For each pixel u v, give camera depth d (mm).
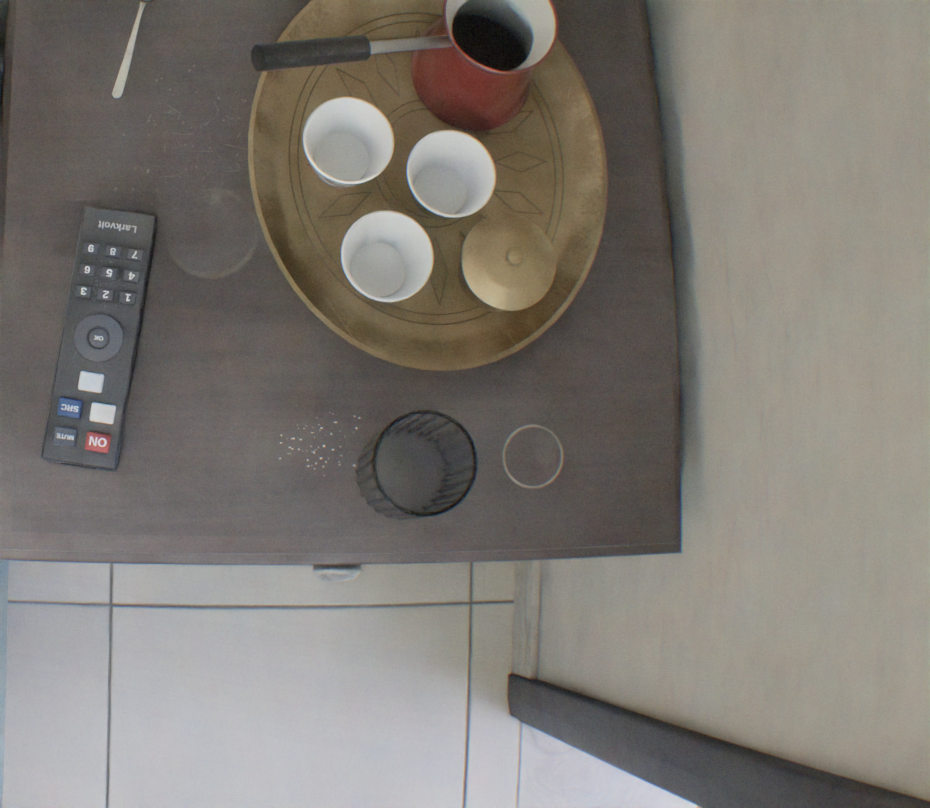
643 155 899
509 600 1374
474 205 854
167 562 857
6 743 1361
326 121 881
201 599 1388
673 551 842
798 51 704
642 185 894
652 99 910
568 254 878
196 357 881
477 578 1379
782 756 677
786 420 725
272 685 1364
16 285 896
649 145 900
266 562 854
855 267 636
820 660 645
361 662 1365
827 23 661
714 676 806
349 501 856
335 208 896
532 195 892
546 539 844
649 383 863
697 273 889
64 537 858
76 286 870
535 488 851
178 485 863
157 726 1359
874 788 548
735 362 813
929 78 546
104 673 1375
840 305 655
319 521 854
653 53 976
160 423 872
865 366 622
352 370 874
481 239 837
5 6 1226
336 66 918
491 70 804
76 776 1350
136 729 1359
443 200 889
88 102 923
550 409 863
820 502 669
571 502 848
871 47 608
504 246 831
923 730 515
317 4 914
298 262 884
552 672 1223
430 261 836
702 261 879
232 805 1336
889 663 562
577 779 1320
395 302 880
